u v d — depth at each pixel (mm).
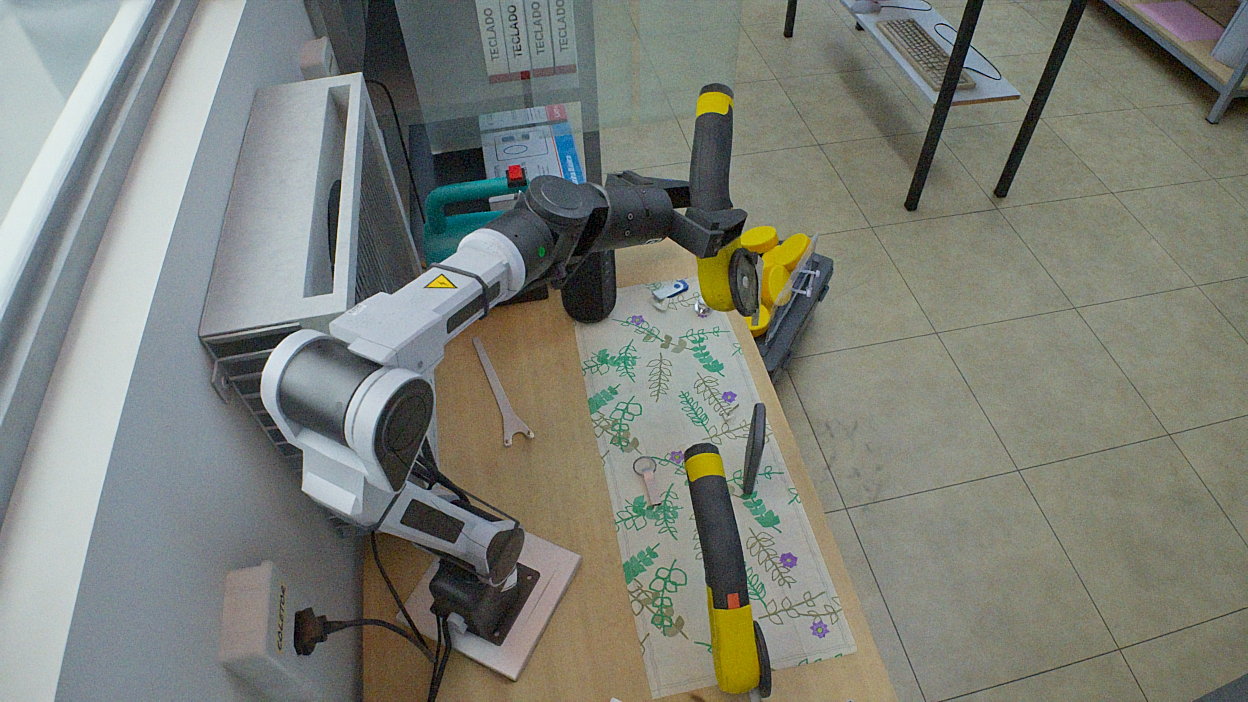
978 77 2238
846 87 2825
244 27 761
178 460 489
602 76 2905
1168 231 2279
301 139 706
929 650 1487
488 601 739
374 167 806
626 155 2569
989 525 1659
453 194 972
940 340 2011
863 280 2162
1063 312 2066
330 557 771
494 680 759
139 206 554
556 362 1026
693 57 2985
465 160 1709
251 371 636
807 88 2823
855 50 3006
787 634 781
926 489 1724
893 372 1945
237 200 650
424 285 521
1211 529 1626
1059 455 1769
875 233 2290
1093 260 2199
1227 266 2175
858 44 3038
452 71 1276
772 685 749
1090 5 3288
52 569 365
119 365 452
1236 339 1987
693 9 3256
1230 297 2091
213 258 602
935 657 1477
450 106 1212
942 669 1461
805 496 886
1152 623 1497
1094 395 1880
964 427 1830
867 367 1958
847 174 2479
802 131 2641
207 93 656
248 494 594
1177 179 2450
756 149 2576
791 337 1753
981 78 2234
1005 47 3024
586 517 876
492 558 668
